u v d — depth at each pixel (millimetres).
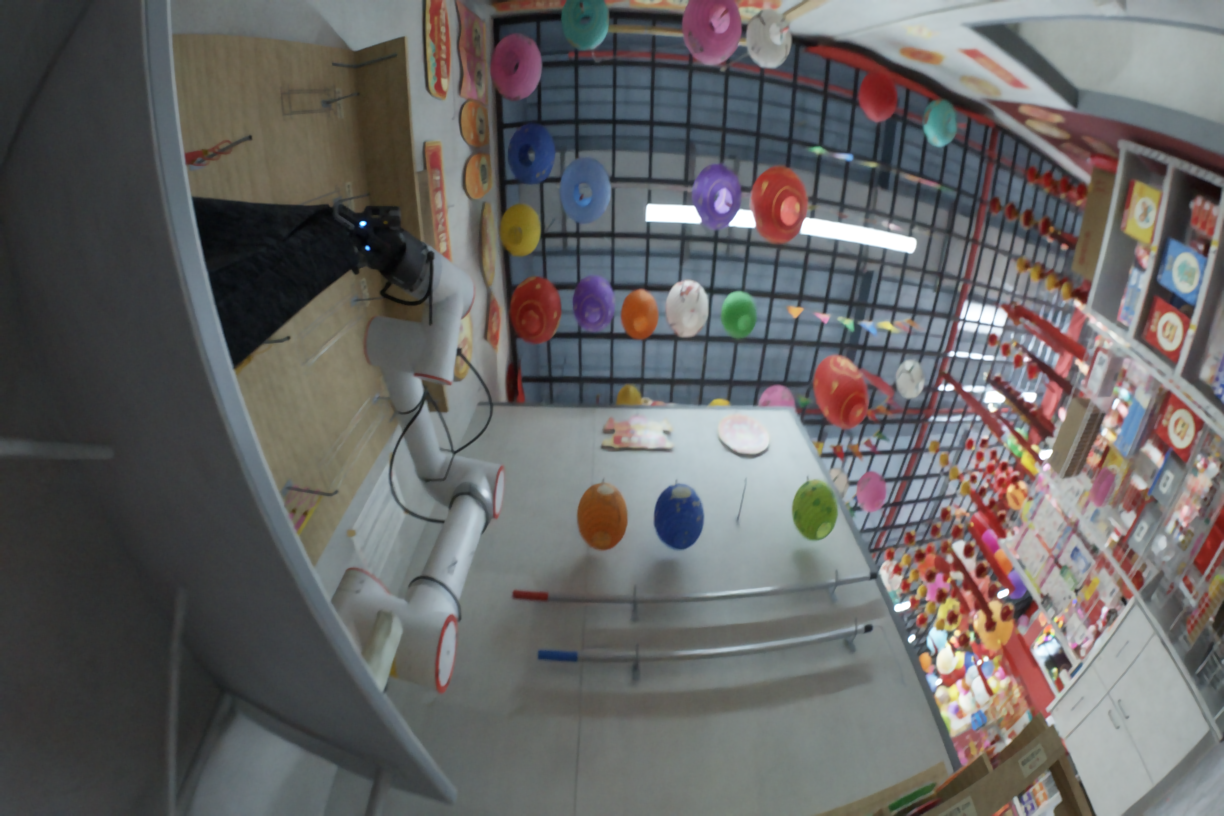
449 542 746
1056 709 1123
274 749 556
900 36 1433
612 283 2756
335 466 908
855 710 925
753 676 1059
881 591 1229
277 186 638
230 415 180
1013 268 3040
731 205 1508
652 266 3699
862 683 985
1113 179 913
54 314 130
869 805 704
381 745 381
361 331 1033
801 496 1382
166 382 163
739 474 1769
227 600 272
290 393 732
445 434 1726
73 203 100
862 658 1049
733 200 1619
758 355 4072
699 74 2994
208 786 356
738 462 1833
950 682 5320
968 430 3329
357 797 719
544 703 1008
